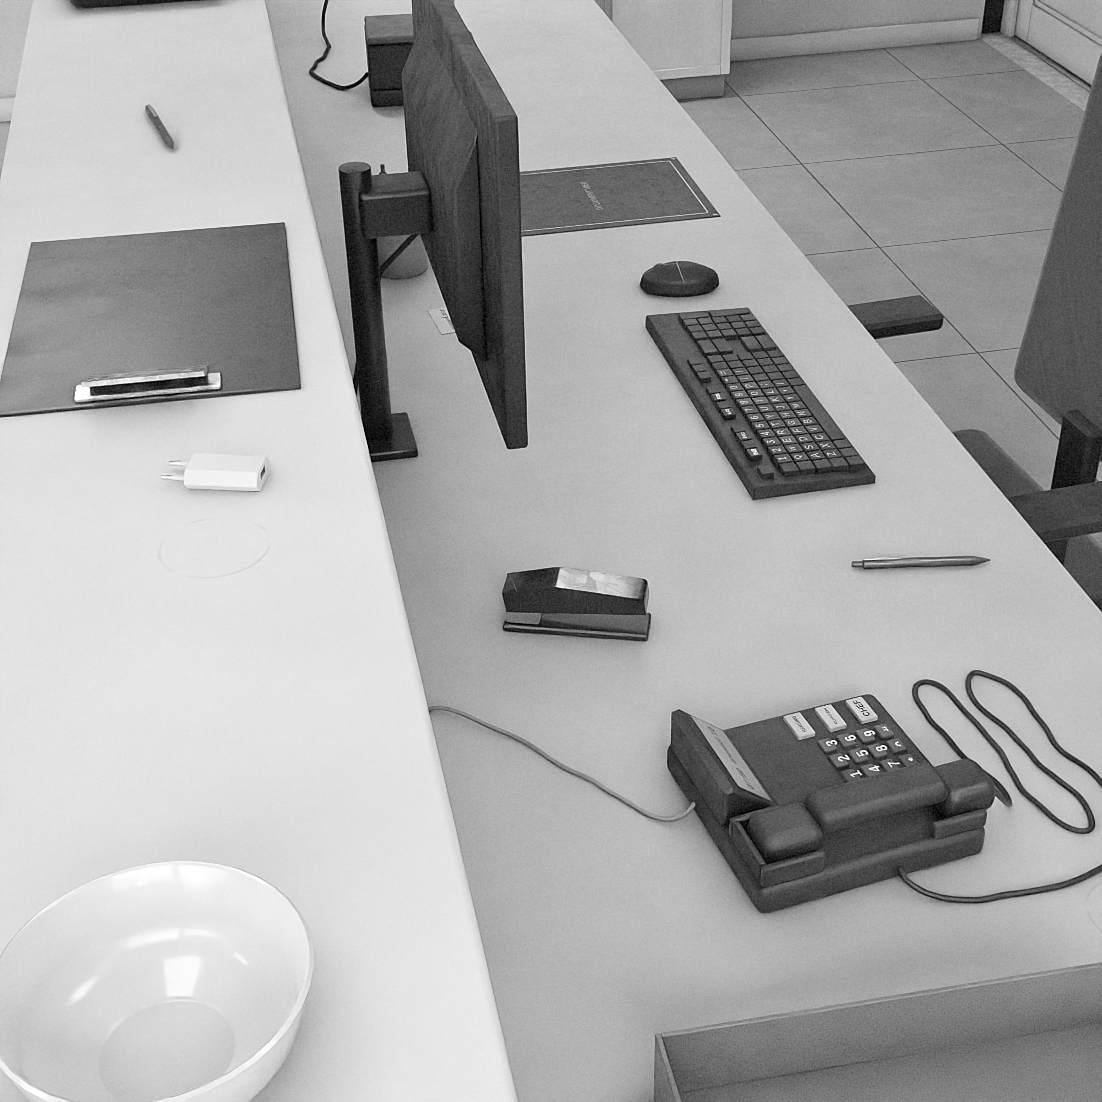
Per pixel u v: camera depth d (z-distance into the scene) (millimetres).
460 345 2122
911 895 1308
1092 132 2162
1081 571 2113
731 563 1699
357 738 937
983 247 4186
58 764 924
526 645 1589
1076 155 2198
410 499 1814
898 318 2309
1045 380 2296
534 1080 1168
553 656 1574
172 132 1775
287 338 1352
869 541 1728
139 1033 759
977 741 1460
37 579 1076
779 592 1654
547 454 1889
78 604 1052
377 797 896
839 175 4612
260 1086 703
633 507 1792
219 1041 754
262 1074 697
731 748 1396
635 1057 1182
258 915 771
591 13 3338
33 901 837
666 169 2614
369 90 2967
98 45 2038
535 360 2083
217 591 1061
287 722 950
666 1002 1223
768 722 1440
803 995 1226
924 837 1319
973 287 3991
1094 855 1342
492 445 1908
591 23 3281
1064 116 4967
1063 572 1674
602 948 1268
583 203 2504
